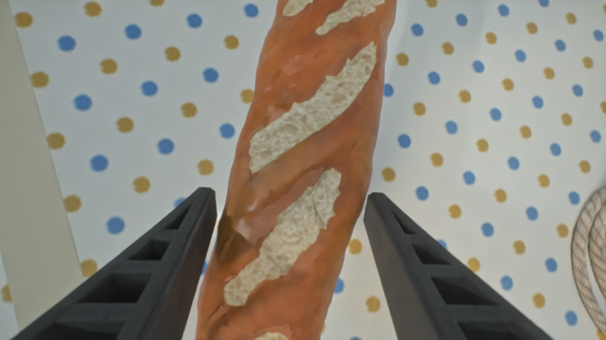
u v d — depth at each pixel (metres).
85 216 0.153
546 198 0.195
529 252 0.189
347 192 0.086
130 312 0.053
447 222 0.183
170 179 0.162
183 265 0.067
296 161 0.083
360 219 0.175
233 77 0.173
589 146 0.205
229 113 0.171
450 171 0.187
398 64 0.191
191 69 0.170
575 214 0.197
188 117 0.167
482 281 0.065
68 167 0.155
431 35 0.197
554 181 0.198
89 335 0.053
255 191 0.083
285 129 0.088
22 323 0.144
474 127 0.194
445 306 0.058
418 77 0.192
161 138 0.163
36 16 0.161
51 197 0.152
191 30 0.173
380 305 0.171
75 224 0.152
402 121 0.186
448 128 0.191
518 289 0.185
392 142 0.184
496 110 0.198
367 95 0.087
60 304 0.054
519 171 0.195
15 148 0.152
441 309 0.058
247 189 0.085
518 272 0.186
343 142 0.084
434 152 0.187
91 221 0.153
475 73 0.199
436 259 0.074
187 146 0.165
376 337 0.168
